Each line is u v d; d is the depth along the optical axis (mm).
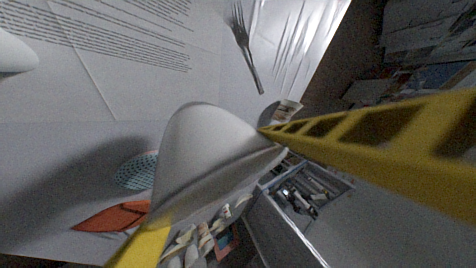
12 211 142
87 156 153
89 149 150
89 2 93
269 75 256
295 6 197
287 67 274
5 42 76
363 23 1538
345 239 1722
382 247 1679
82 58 107
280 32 209
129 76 131
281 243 828
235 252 1421
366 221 2053
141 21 114
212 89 198
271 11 179
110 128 149
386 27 1755
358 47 1885
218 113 71
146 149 194
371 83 2462
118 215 234
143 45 124
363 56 2257
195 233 633
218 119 60
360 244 1681
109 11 101
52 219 173
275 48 223
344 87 2737
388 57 2982
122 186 165
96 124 139
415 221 2180
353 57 2006
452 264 1582
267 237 968
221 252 1134
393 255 1599
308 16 223
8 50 77
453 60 2856
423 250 1708
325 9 235
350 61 2034
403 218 2212
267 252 1022
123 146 171
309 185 1758
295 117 2090
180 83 165
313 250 638
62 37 96
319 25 252
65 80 109
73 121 127
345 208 2270
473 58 2662
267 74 251
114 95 133
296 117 2118
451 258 1652
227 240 1233
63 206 172
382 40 2043
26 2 81
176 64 149
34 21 86
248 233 1306
